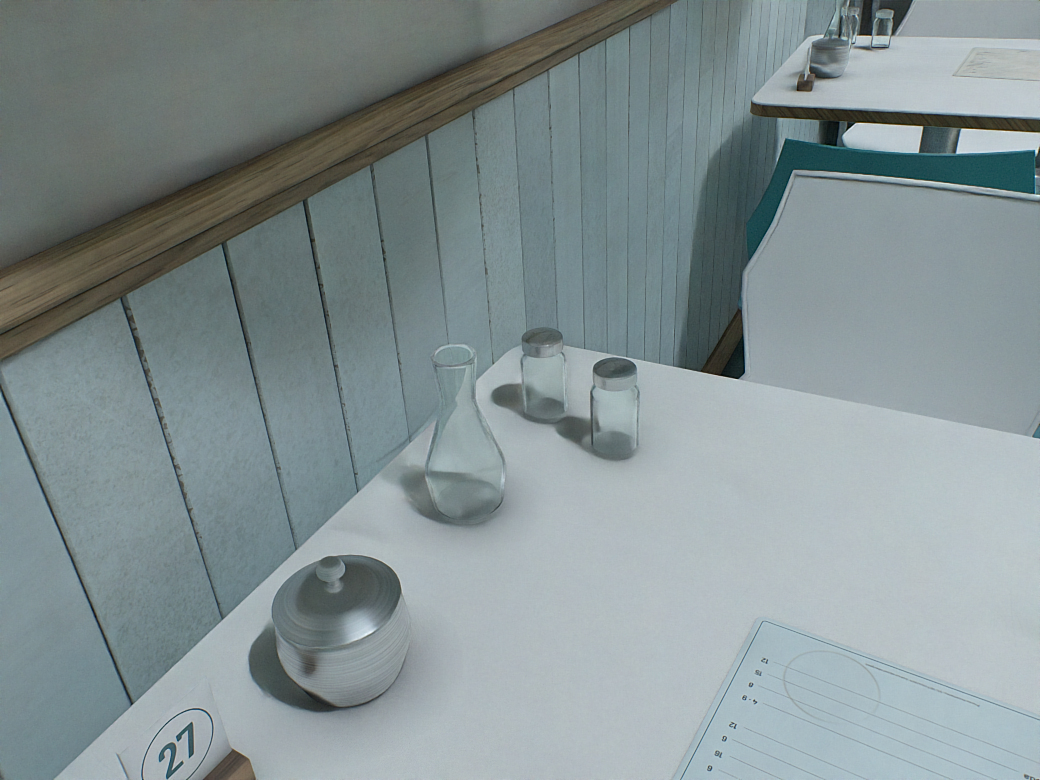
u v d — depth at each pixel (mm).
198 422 666
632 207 1468
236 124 654
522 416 842
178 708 473
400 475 773
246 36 647
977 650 577
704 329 2098
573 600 635
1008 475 727
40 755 592
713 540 680
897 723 533
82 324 559
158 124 591
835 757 516
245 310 689
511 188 1059
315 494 817
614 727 543
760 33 2052
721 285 2172
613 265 1437
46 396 545
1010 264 1121
